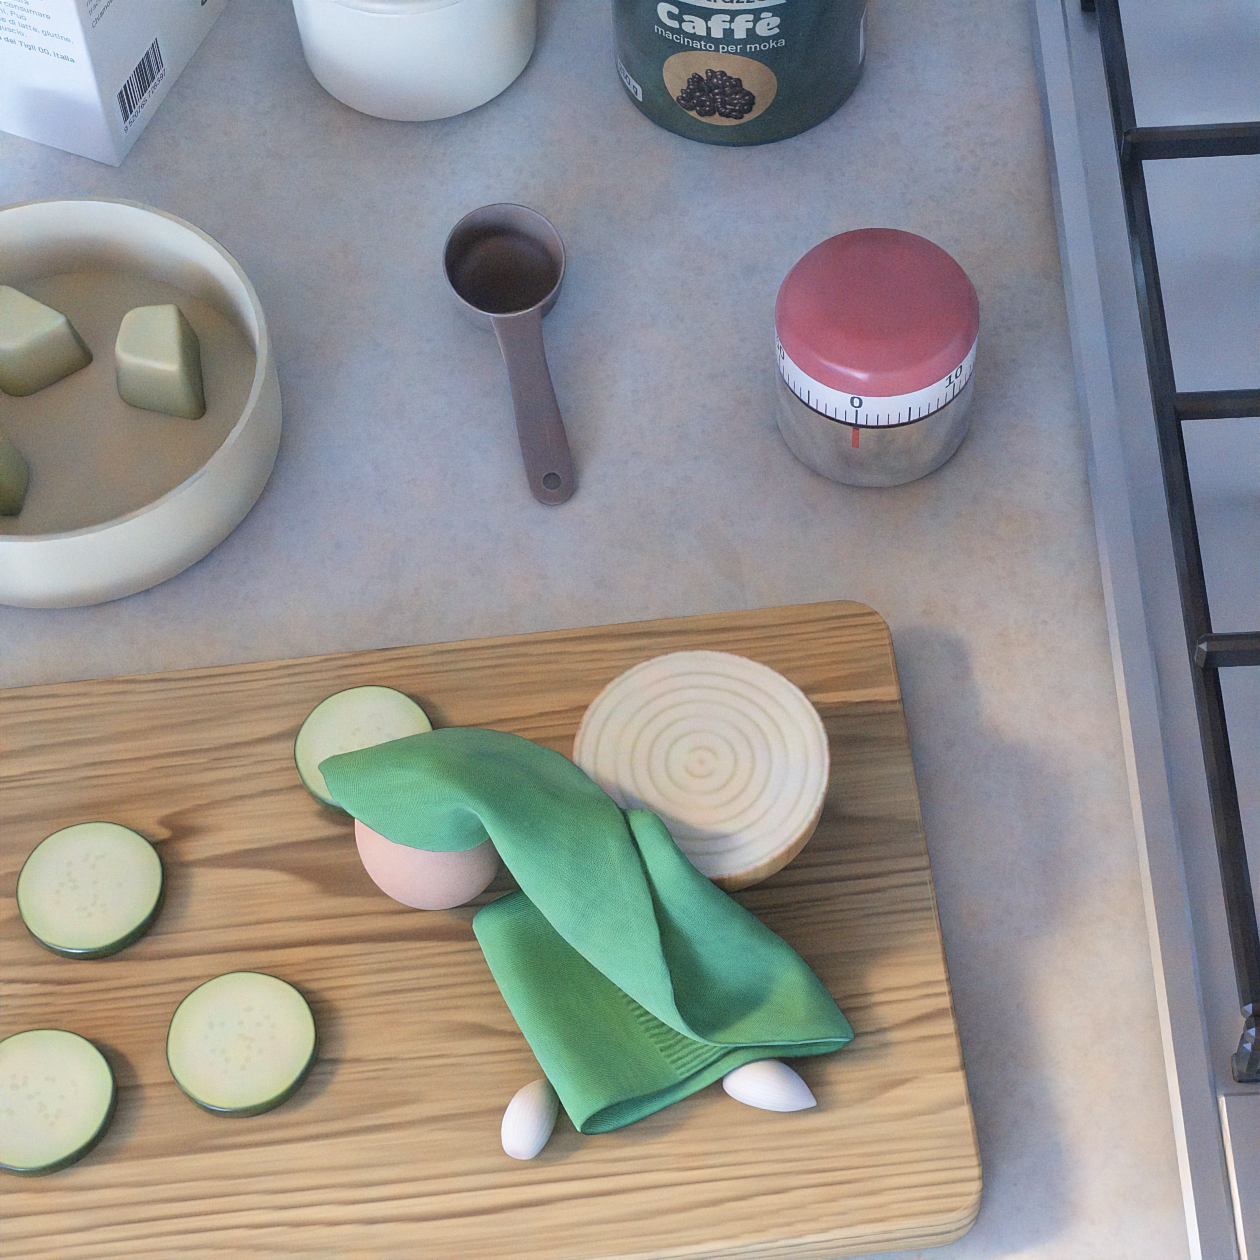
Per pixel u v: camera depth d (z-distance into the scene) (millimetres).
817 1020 866
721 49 1031
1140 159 1014
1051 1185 869
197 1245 851
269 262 1055
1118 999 898
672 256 1049
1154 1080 885
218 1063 873
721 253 1049
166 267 1036
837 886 901
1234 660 909
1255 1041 857
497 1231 850
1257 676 948
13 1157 861
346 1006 887
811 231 1052
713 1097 868
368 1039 882
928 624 968
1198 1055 879
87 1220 857
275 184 1073
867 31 1098
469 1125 867
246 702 942
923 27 1098
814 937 893
